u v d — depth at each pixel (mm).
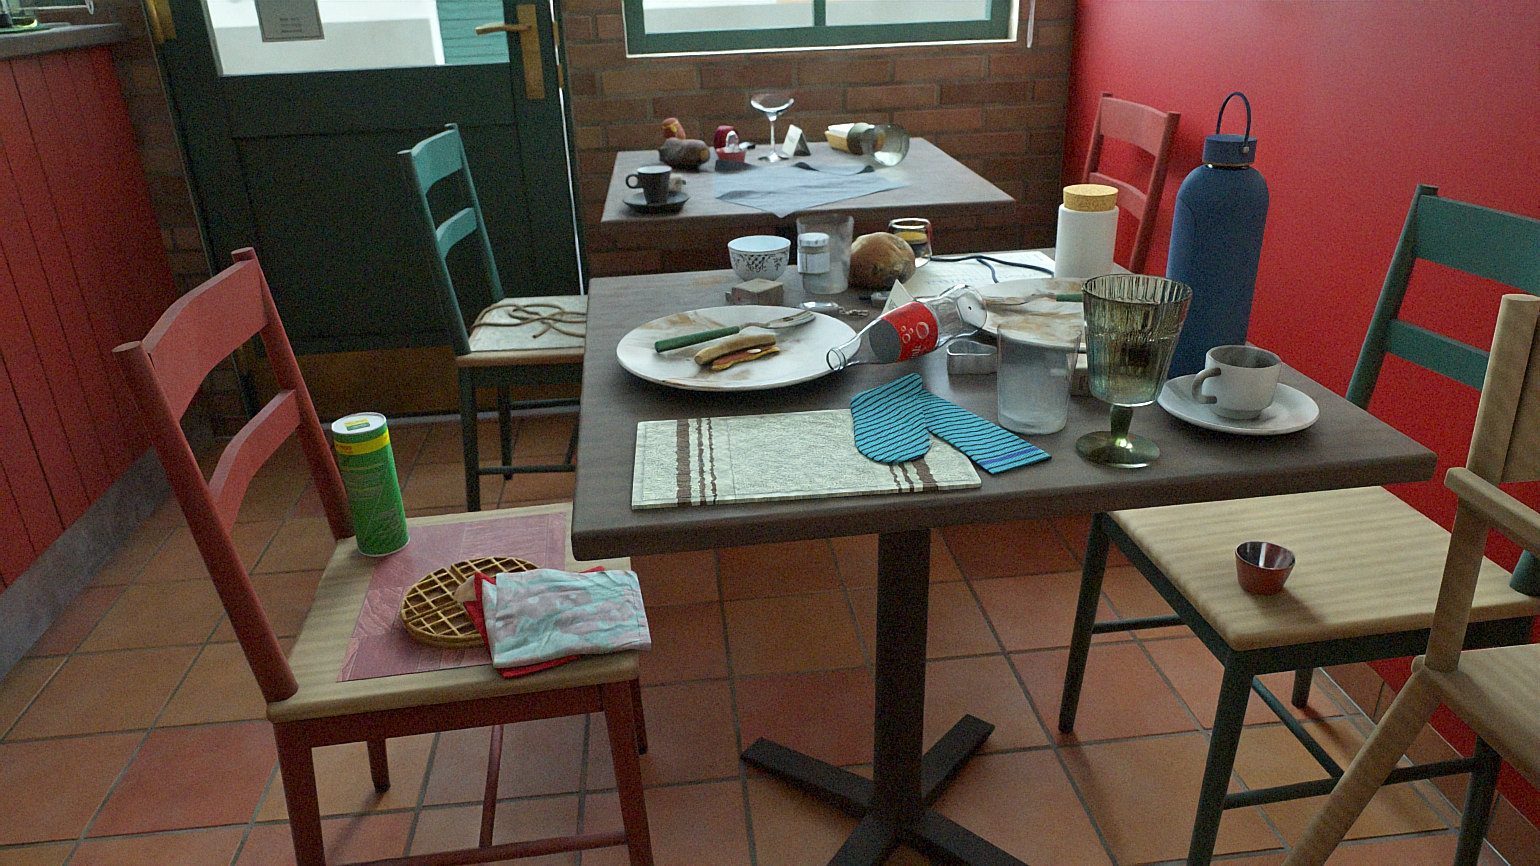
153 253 2588
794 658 1894
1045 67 2710
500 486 2565
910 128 2740
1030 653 1883
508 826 1544
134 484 2434
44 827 1569
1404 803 1523
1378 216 1585
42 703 1843
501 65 2587
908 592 1300
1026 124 2767
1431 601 1192
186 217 2647
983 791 1577
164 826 1564
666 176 1864
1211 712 1721
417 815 1573
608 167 2703
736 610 2040
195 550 2325
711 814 1553
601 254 2797
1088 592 1561
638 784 1213
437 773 1651
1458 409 1451
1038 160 2810
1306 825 1492
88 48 2351
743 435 971
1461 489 838
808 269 1461
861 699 1783
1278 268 1856
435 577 1279
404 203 2713
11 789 1646
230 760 1694
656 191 1870
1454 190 1428
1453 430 1463
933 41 2713
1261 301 1918
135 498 2434
